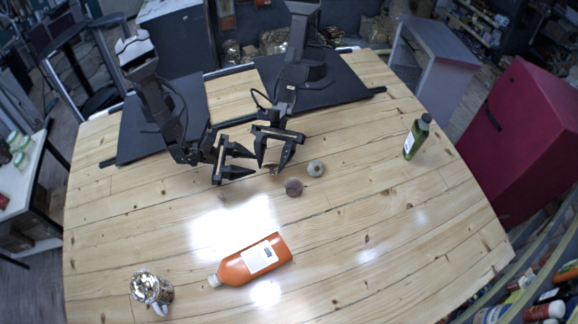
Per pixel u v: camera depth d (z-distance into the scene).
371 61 1.129
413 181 0.774
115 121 0.901
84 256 0.586
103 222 0.659
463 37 2.643
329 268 0.628
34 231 0.980
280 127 0.690
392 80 1.055
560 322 0.411
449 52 1.024
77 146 0.827
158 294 0.482
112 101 1.603
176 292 0.570
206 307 0.557
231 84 1.007
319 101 0.918
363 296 0.584
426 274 0.608
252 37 2.157
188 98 0.925
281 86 0.701
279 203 0.727
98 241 0.621
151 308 0.535
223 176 0.685
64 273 0.538
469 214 0.706
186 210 0.704
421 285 0.592
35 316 0.911
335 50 1.120
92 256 0.591
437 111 1.310
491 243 0.644
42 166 1.644
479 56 2.373
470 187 0.763
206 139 0.597
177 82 0.984
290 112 0.691
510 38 2.119
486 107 1.080
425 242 0.662
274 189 0.751
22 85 2.172
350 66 1.094
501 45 2.222
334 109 0.935
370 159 0.817
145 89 0.543
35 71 2.794
